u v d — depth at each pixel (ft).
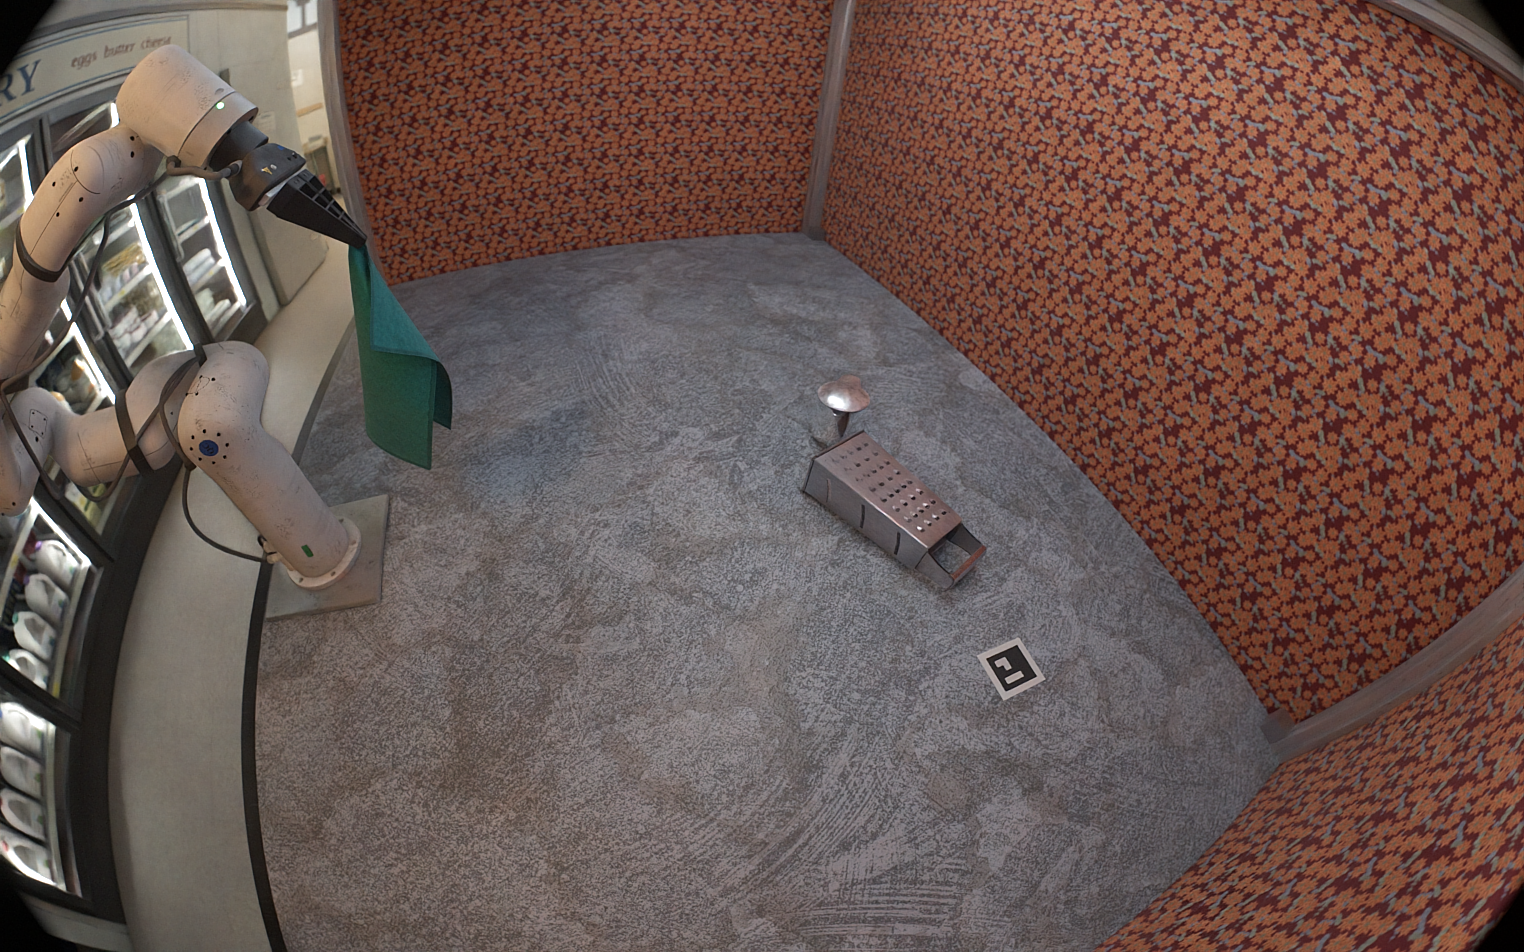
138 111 0.336
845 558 2.144
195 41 2.778
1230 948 0.519
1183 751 1.518
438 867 1.093
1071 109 1.939
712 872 1.244
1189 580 2.075
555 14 2.523
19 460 0.433
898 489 2.351
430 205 3.324
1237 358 1.645
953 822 1.389
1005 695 1.735
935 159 3.018
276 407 6.467
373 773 1.265
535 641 1.745
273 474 1.355
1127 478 2.378
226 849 2.130
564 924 1.049
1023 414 2.992
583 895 1.133
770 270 4.075
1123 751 1.547
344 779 1.215
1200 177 1.497
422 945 0.869
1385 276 0.886
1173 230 1.738
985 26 2.114
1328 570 1.343
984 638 1.911
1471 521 0.676
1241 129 1.202
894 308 3.790
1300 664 1.452
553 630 1.787
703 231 4.493
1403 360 0.910
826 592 2.021
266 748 1.187
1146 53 1.392
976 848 1.317
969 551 2.158
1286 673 1.521
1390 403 1.003
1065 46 1.752
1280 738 1.421
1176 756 1.506
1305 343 1.317
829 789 1.471
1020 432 2.861
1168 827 1.289
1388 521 1.061
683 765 1.494
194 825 2.115
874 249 4.019
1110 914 1.070
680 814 1.374
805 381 2.993
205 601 3.946
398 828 1.152
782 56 3.361
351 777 1.229
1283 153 1.083
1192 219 1.625
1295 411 1.431
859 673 1.783
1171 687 1.739
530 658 1.694
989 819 1.391
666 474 2.390
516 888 1.107
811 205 4.502
